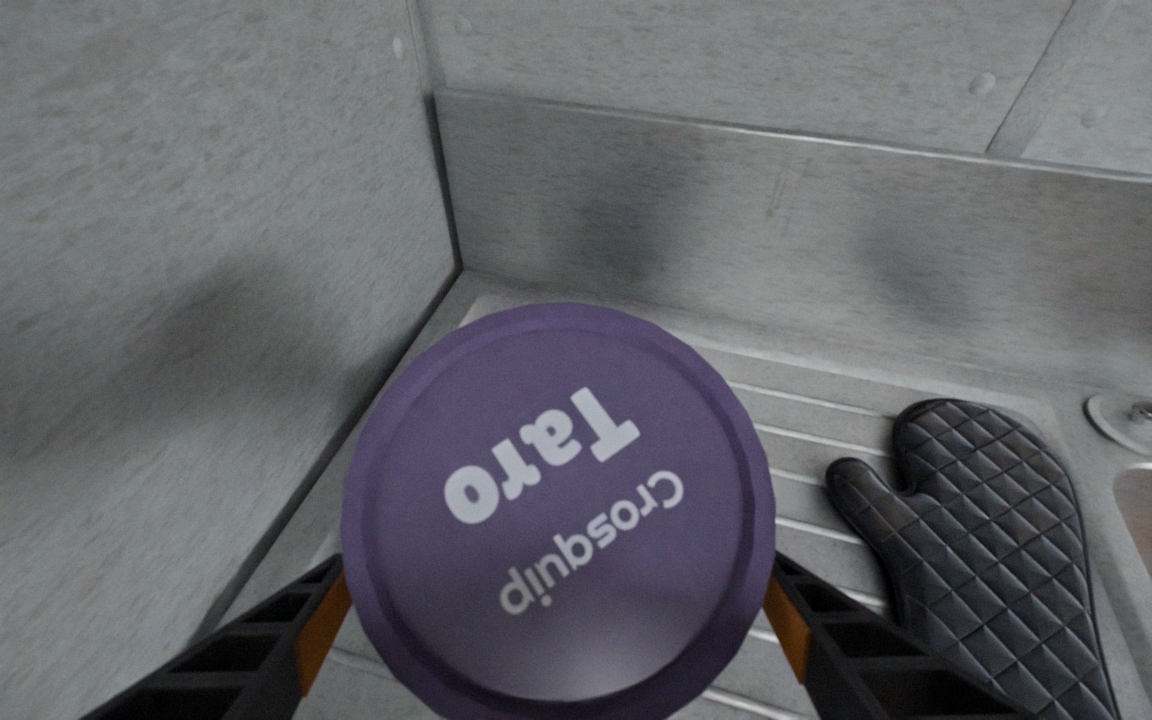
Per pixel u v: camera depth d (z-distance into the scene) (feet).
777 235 1.617
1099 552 1.334
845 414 1.634
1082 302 1.512
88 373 0.871
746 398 1.672
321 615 0.357
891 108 1.394
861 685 0.293
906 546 1.253
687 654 0.360
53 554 0.876
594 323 0.451
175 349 1.014
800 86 1.414
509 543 0.386
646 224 1.711
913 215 1.468
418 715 1.088
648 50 1.451
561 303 0.457
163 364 0.996
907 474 1.423
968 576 1.201
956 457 1.418
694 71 1.457
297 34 1.140
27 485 0.819
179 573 1.130
